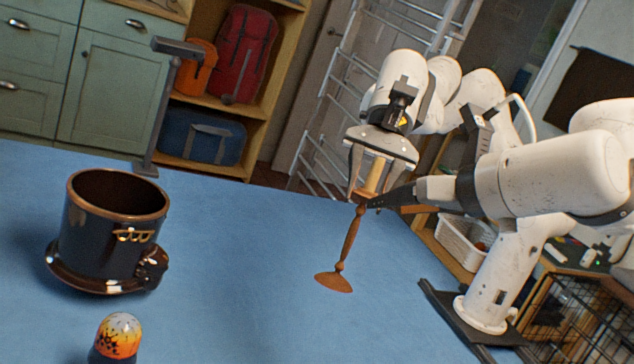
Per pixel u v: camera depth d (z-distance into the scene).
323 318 1.101
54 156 1.290
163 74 2.846
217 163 3.345
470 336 1.193
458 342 1.206
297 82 3.719
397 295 1.294
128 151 2.970
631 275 2.077
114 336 0.716
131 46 2.726
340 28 3.467
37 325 0.817
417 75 0.877
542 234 1.149
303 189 3.698
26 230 1.007
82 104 2.779
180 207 1.292
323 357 0.992
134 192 0.978
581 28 2.846
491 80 1.219
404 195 0.660
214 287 1.060
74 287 0.900
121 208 0.988
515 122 3.113
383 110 0.837
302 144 2.369
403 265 1.449
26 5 2.486
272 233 1.343
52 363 0.766
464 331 1.202
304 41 3.601
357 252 1.419
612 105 0.590
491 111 0.644
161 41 1.234
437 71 1.068
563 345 2.580
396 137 0.828
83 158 1.333
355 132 0.820
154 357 0.844
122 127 2.905
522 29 4.174
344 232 1.499
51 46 2.606
